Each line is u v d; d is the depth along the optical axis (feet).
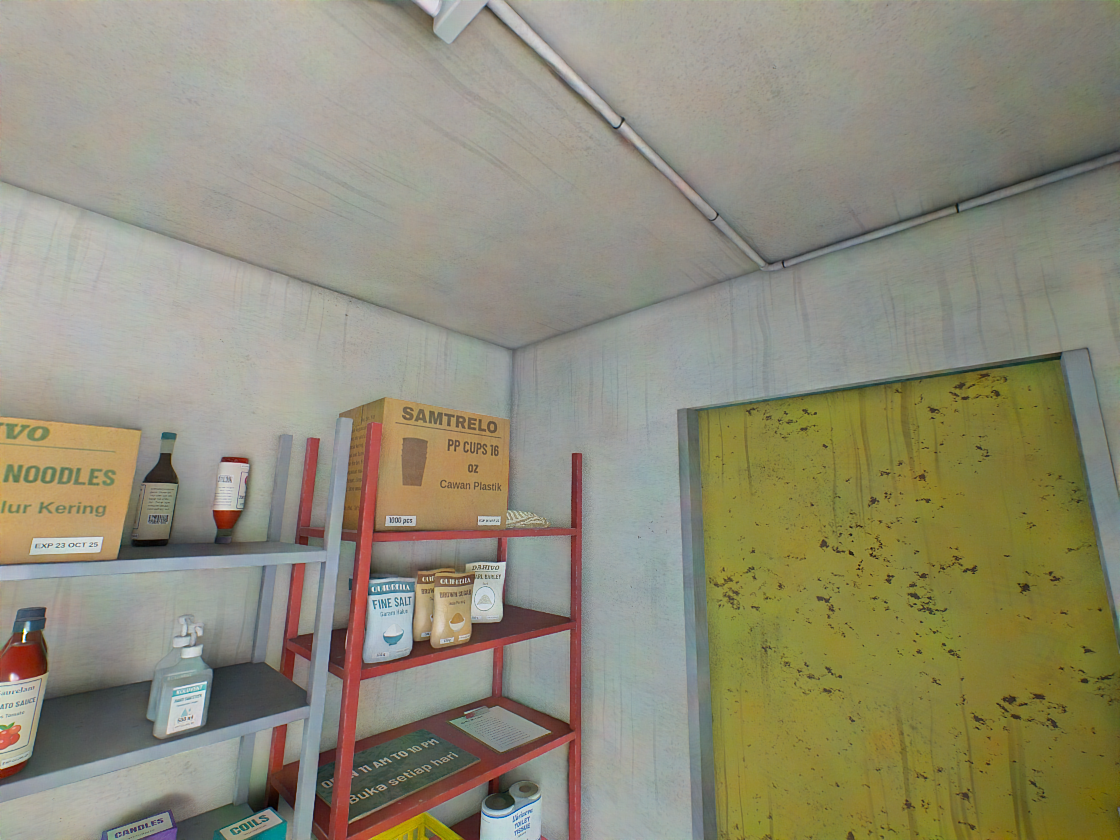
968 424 3.800
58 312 3.860
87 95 2.930
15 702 2.548
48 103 2.992
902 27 2.454
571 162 3.432
